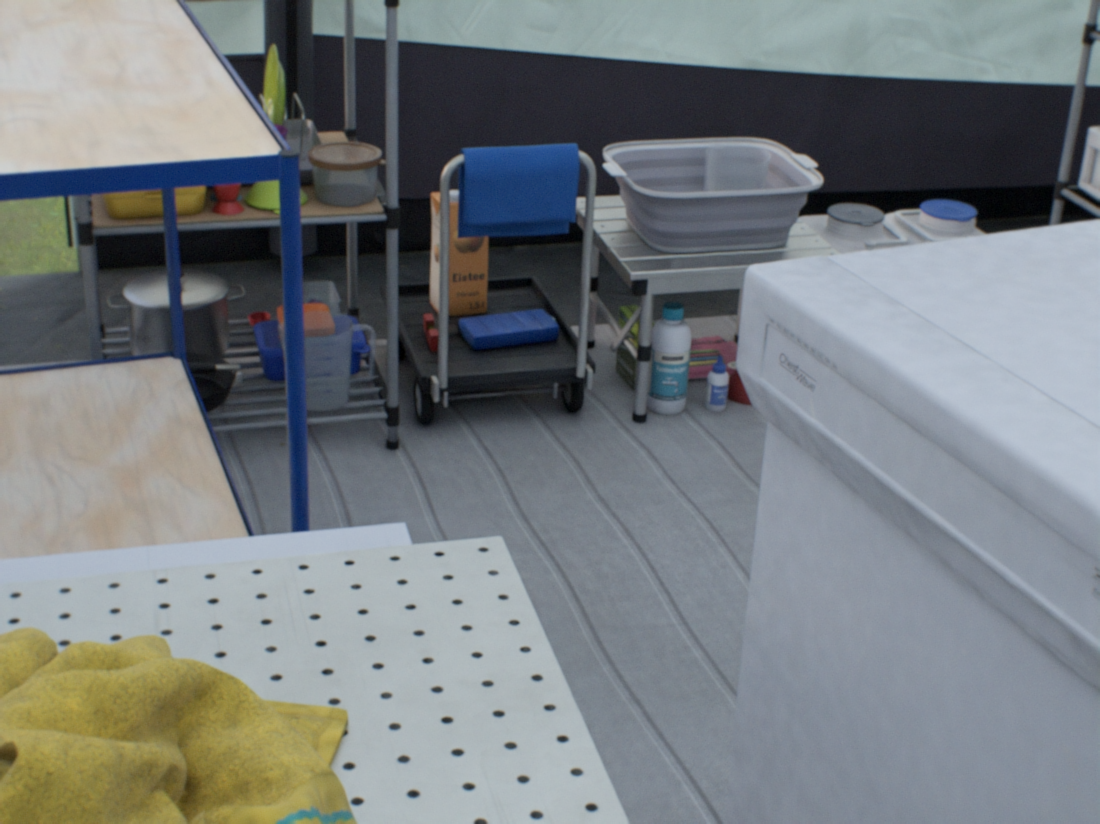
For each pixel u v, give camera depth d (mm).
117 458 2246
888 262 1229
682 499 2683
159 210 2537
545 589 2420
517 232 2705
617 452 2823
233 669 812
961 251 1257
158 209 2536
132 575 885
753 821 1404
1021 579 979
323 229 3575
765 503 1303
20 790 592
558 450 2821
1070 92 3652
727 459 2816
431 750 761
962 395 1025
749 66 3483
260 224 2565
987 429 986
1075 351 1091
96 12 2045
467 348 2938
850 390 1117
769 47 3452
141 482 2189
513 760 757
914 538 1101
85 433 2309
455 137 3521
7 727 626
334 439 2824
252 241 3546
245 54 3343
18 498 2137
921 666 1137
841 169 3748
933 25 3442
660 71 3472
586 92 3489
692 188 3063
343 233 3591
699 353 3151
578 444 2844
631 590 2428
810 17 3401
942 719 1123
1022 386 1040
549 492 2686
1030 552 967
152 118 1642
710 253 2870
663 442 2864
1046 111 3699
